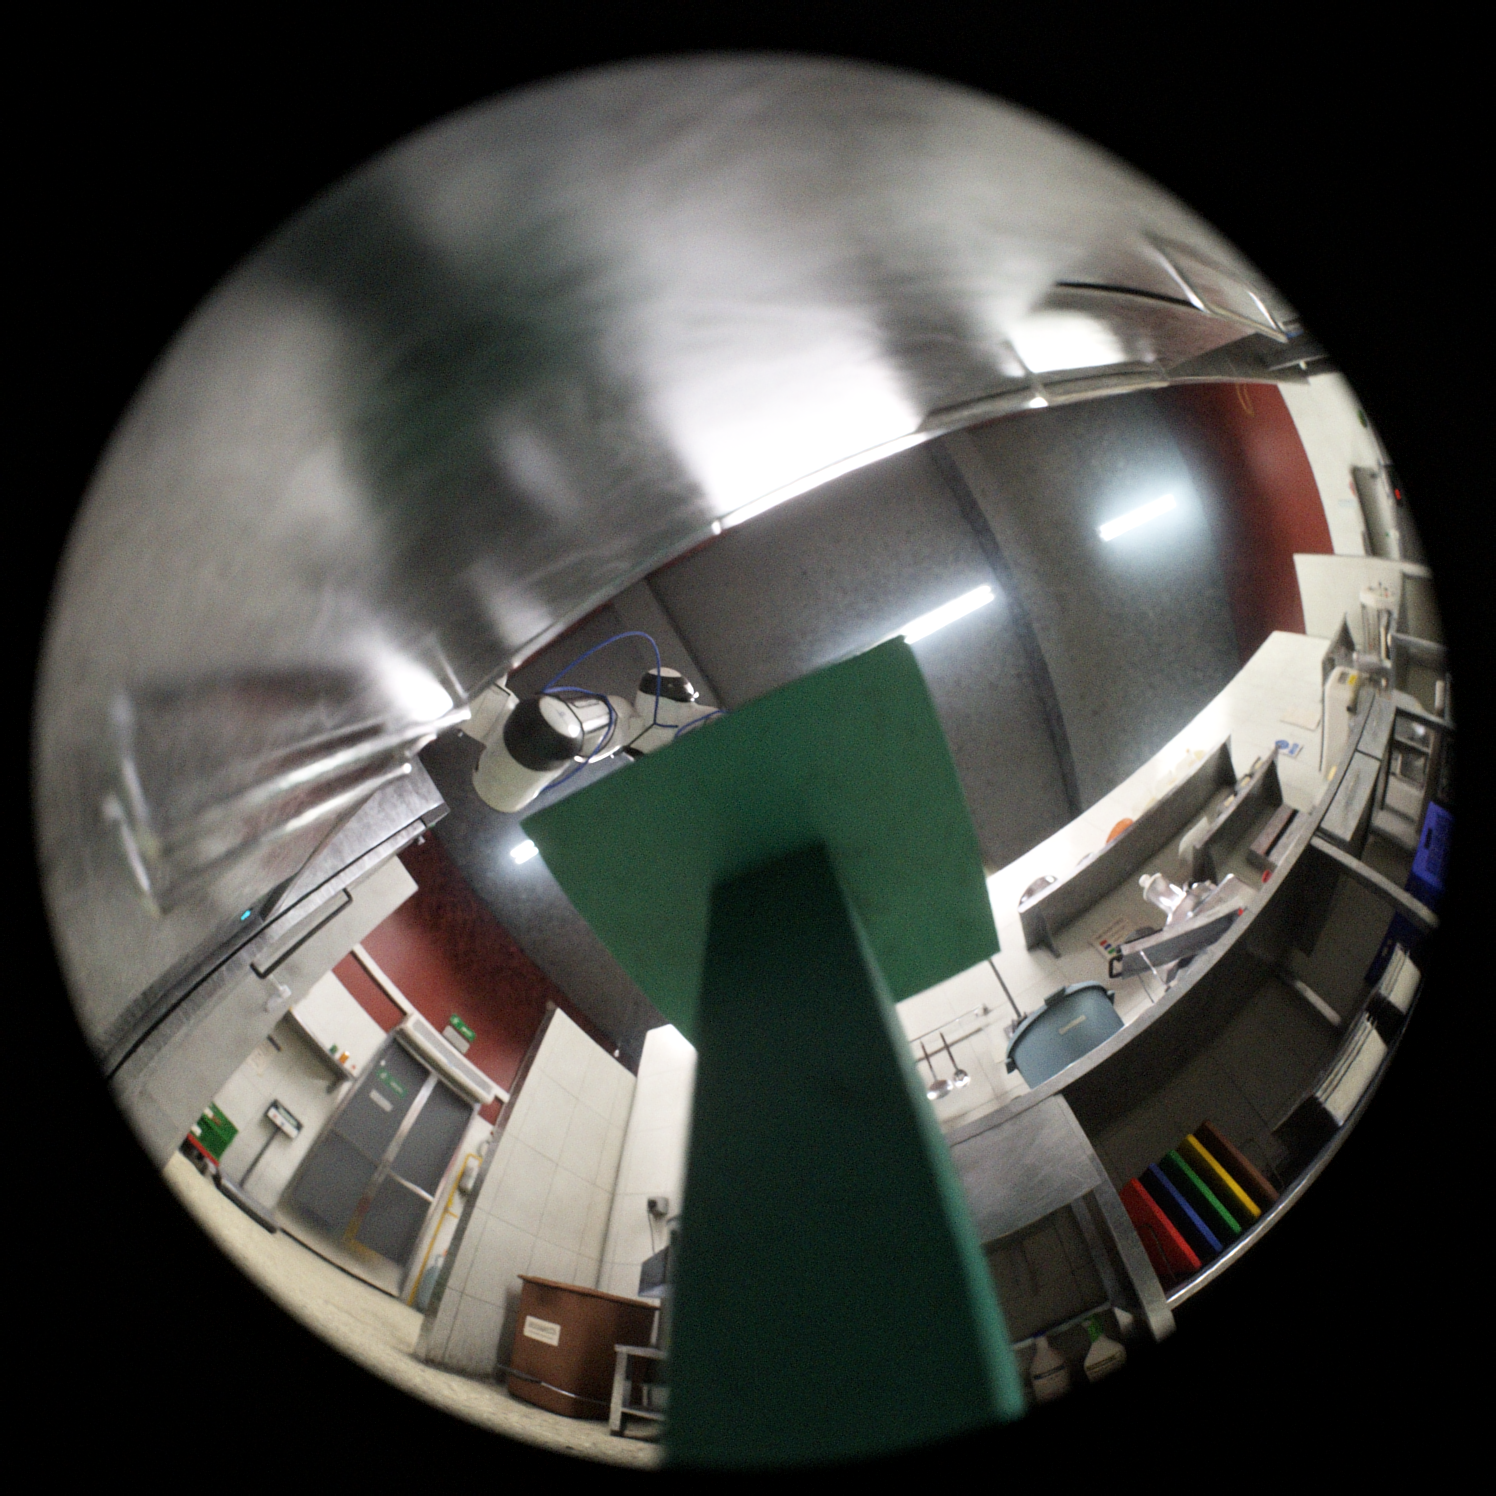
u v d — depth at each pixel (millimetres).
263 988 770
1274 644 1627
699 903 348
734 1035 188
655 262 62
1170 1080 690
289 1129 927
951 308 118
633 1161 1542
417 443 83
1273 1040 440
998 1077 1190
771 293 91
